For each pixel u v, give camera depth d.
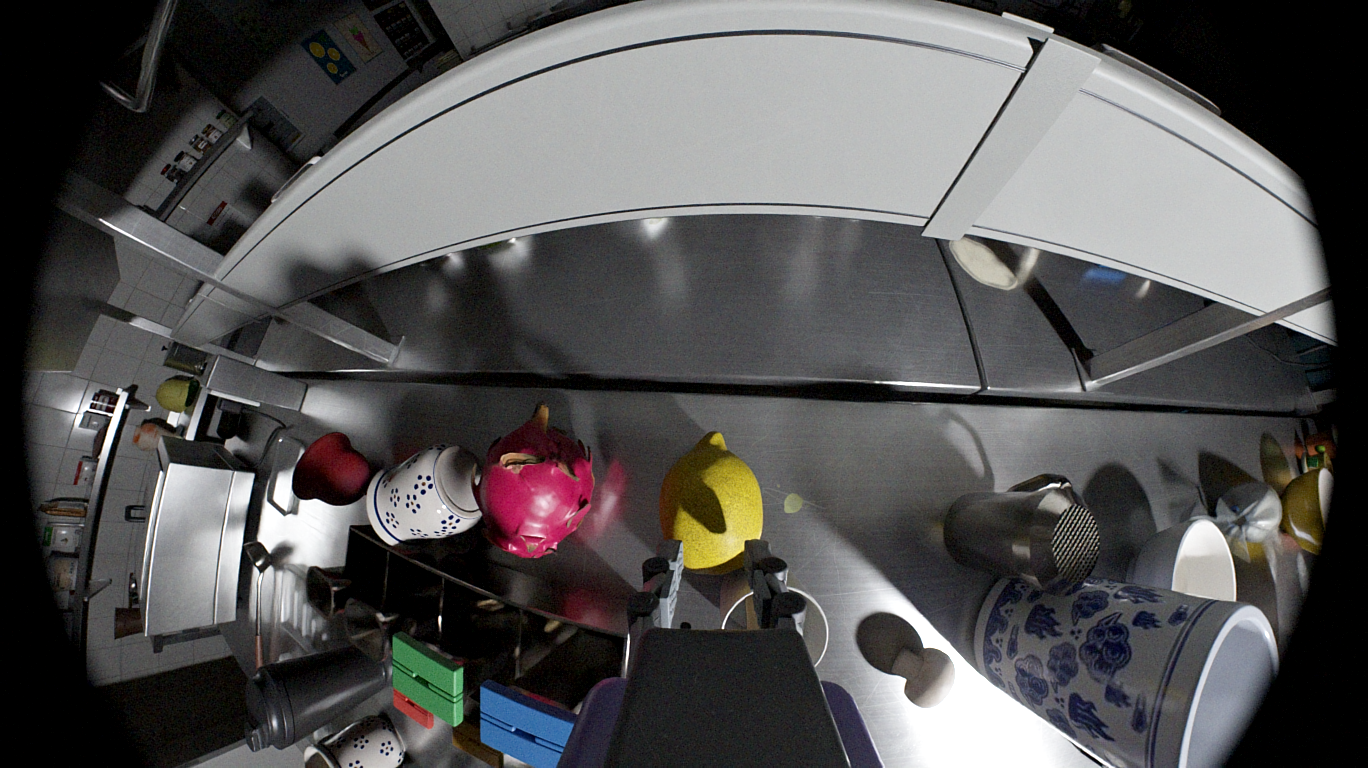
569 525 0.194
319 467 0.228
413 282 0.403
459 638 0.155
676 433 0.257
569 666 0.157
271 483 0.332
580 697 0.130
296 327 0.487
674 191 0.108
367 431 0.323
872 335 0.256
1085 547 0.106
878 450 0.225
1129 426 0.171
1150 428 0.162
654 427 0.262
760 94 0.068
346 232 0.117
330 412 0.354
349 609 0.146
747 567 0.129
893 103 0.061
